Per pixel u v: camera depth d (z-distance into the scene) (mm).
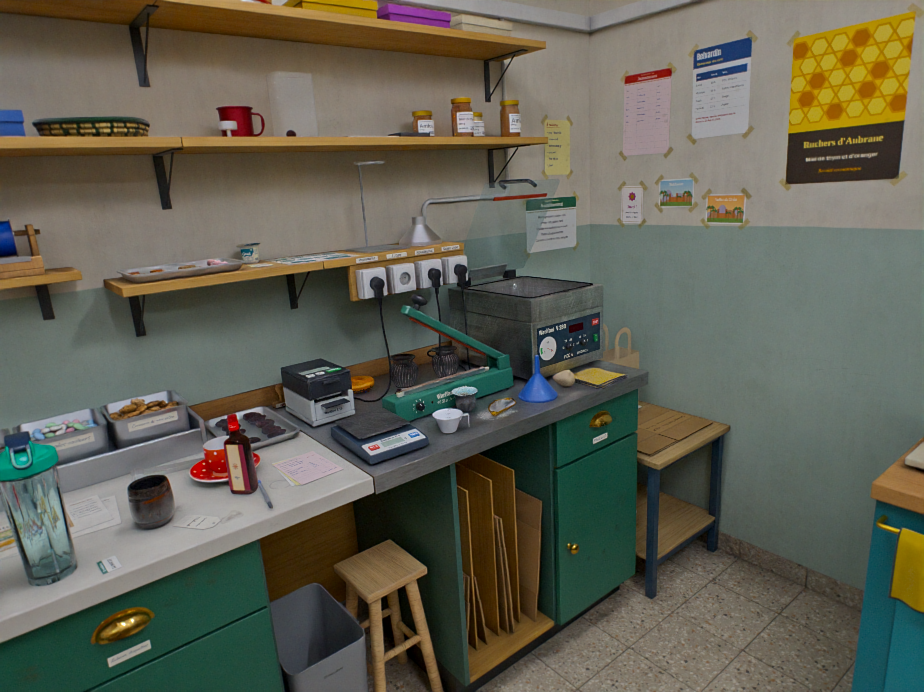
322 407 1668
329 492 1304
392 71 1949
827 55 1836
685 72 2191
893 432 1913
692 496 2551
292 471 1409
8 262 1305
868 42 1750
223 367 1769
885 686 1458
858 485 2027
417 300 1644
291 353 1895
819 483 2127
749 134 2063
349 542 2136
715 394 2368
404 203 2060
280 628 1706
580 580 1996
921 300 1783
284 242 1822
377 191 1989
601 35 2428
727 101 2095
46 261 1461
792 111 1943
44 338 1485
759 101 2016
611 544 2075
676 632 2057
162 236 1610
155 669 1163
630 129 2412
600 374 1948
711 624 2085
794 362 2107
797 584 2258
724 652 1960
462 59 2109
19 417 1480
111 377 1591
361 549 2141
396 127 1993
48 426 1431
